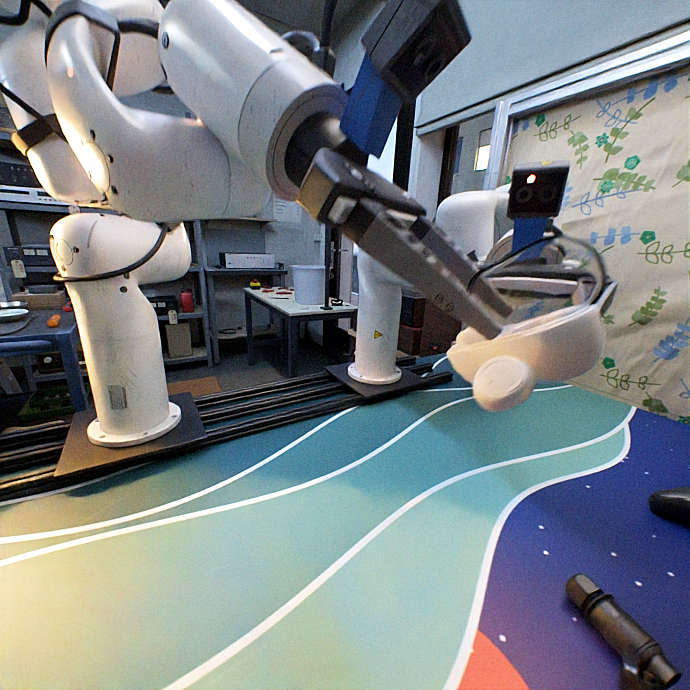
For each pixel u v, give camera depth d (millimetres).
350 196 150
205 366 2870
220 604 288
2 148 2142
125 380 445
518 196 285
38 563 317
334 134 183
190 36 196
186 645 258
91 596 290
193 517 377
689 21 927
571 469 490
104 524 363
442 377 778
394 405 664
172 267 486
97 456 434
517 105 805
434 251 214
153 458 467
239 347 3363
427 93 1773
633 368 698
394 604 294
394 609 290
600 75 661
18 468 439
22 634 261
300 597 297
